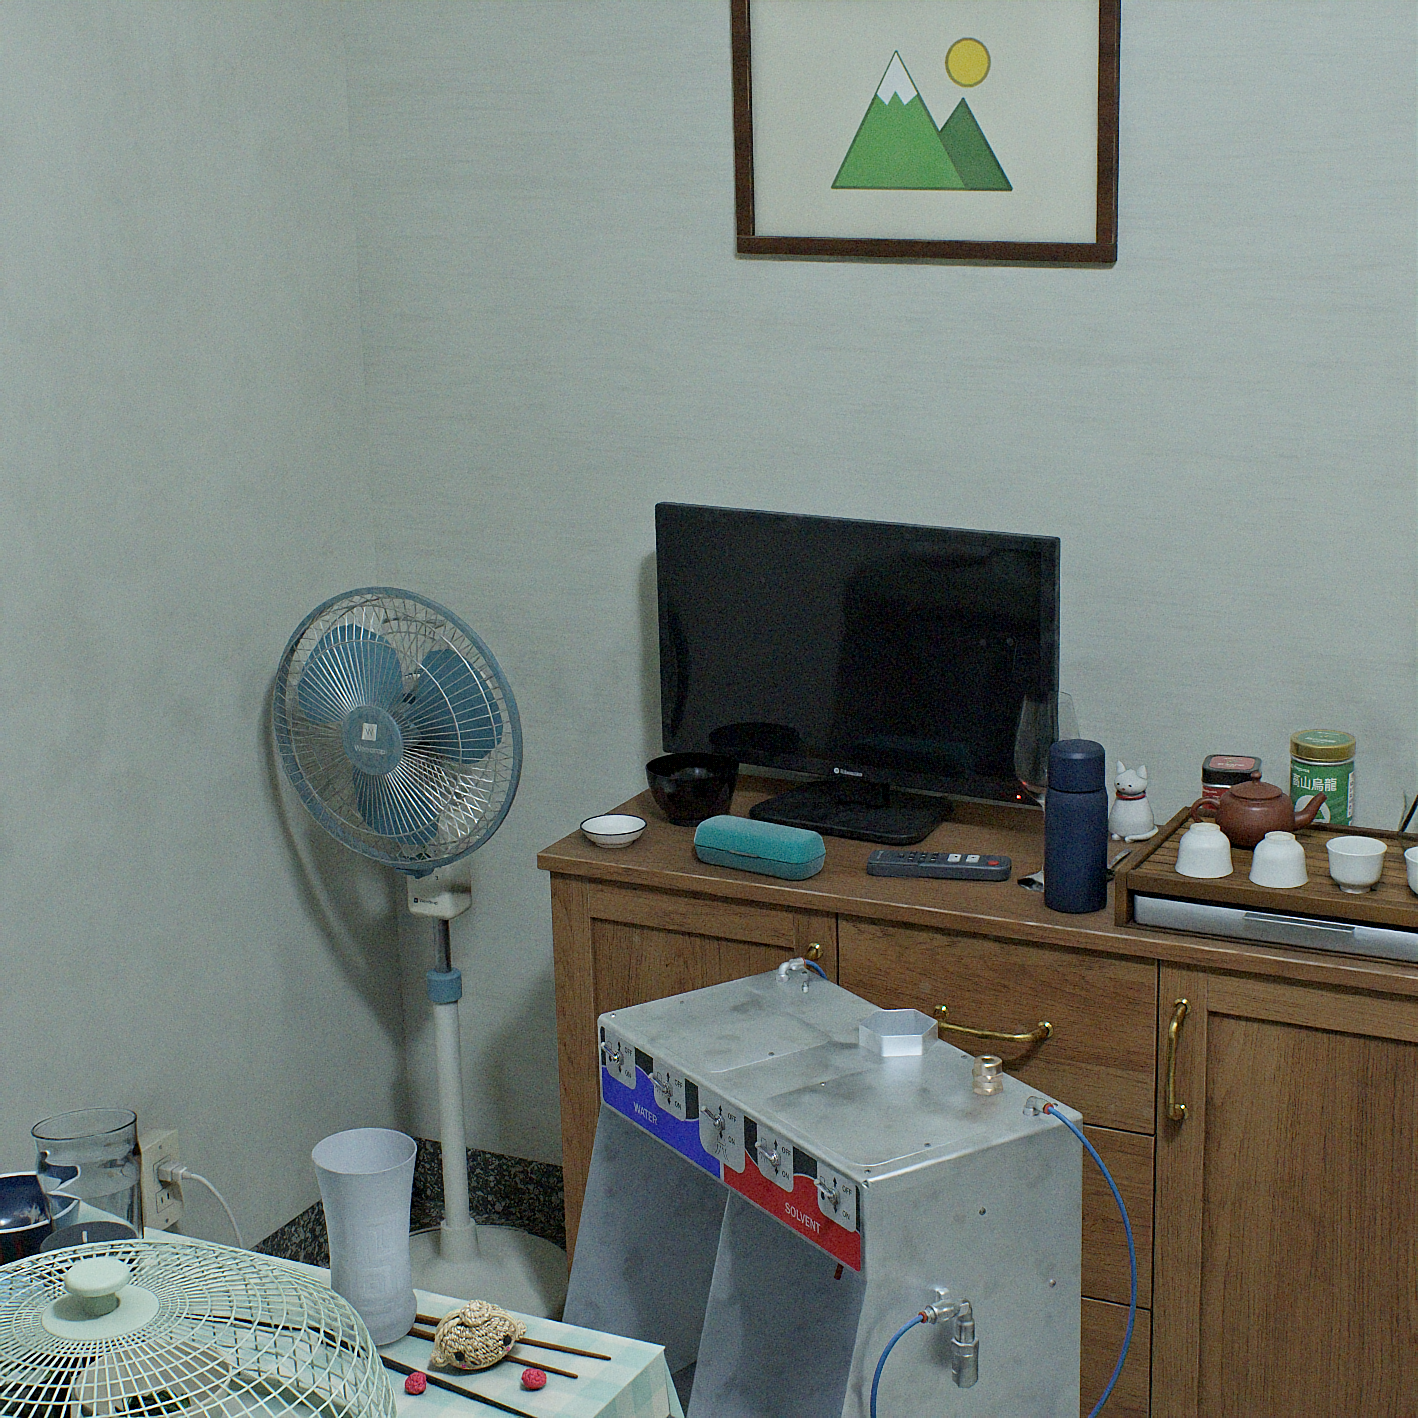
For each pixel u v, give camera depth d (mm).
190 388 3411
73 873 3299
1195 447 3234
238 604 3547
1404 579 3159
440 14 3556
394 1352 2113
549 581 3702
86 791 3306
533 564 3707
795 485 3492
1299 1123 2958
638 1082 2525
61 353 3186
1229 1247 3035
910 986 3129
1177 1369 3096
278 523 3609
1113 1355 3130
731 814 3440
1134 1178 3059
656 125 3453
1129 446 3272
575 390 3607
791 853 3167
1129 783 3278
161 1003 3483
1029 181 3234
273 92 3505
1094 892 3044
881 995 3150
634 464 3594
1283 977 2914
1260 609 3248
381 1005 3957
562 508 3663
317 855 3769
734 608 3409
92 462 3255
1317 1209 2974
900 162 3303
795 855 3166
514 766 3389
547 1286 3716
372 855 3529
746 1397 2485
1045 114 3204
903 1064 2441
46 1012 3279
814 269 3403
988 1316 2317
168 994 3494
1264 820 3038
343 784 3810
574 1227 3446
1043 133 3211
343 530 3748
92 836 3325
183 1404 1990
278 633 3634
